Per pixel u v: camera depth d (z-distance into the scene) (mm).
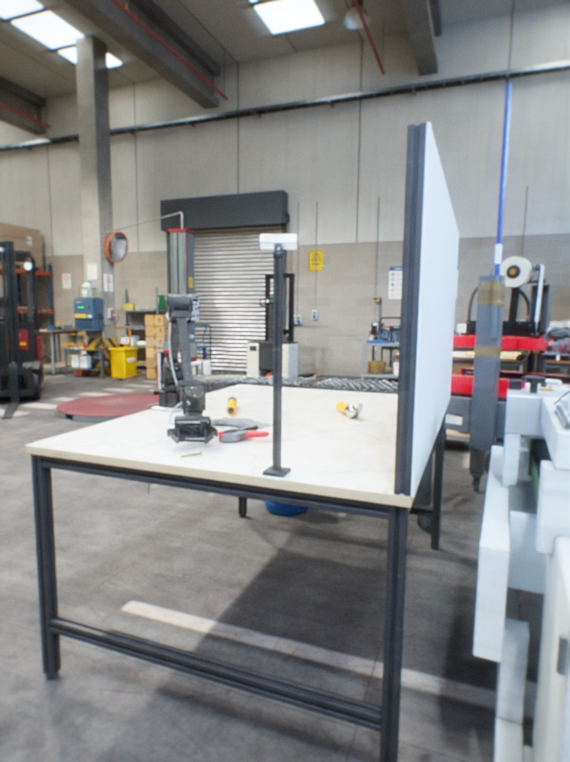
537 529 1060
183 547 2670
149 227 11248
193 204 10463
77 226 11947
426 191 1080
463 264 9021
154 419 2002
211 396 2578
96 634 1590
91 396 7519
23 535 2797
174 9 8320
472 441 2641
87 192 9510
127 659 1800
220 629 1976
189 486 1398
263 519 3045
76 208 11898
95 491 3499
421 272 1103
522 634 1226
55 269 12330
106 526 2925
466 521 3043
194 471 1375
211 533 2844
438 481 2624
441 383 1886
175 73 8922
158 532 2851
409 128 1078
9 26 8861
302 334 10253
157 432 1782
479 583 1136
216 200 10268
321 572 2422
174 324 2013
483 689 1670
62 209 12047
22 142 12247
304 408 2268
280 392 1295
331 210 9755
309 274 10057
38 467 1598
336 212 9725
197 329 11018
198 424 1569
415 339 1123
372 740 1466
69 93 11531
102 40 9284
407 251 1108
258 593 2235
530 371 3276
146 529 2889
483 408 2587
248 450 1555
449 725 1522
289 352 8538
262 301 10414
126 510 3166
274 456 1316
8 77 10775
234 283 10610
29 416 6022
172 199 10629
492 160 8668
